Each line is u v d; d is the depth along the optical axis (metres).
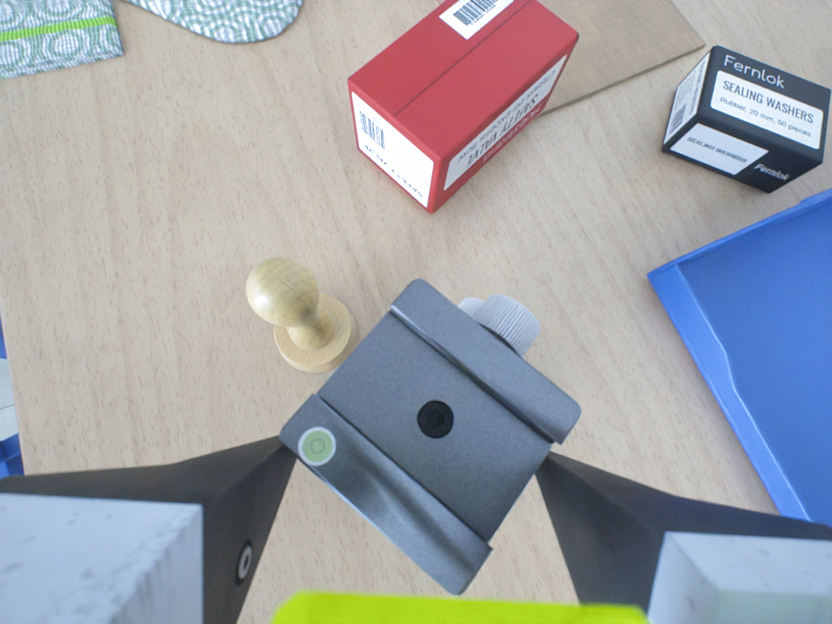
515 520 0.201
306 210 0.233
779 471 0.203
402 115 0.190
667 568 0.063
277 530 0.190
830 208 0.261
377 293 0.224
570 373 0.223
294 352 0.195
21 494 0.063
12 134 0.228
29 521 0.055
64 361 0.200
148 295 0.212
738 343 0.231
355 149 0.246
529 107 0.231
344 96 0.255
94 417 0.195
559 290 0.235
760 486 0.217
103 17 0.248
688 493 0.212
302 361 0.194
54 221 0.218
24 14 0.243
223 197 0.230
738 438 0.220
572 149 0.261
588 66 0.275
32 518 0.055
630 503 0.078
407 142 0.195
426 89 0.194
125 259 0.216
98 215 0.221
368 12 0.274
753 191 0.266
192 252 0.220
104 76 0.243
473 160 0.222
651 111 0.275
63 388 0.197
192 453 0.195
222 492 0.068
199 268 0.219
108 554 0.050
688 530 0.069
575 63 0.274
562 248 0.242
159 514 0.058
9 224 0.215
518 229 0.243
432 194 0.216
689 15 0.302
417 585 0.190
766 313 0.237
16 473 0.709
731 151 0.247
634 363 0.228
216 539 0.067
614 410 0.220
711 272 0.241
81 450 0.191
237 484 0.074
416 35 0.201
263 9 0.261
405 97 0.192
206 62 0.252
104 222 0.220
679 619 0.060
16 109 0.232
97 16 0.248
